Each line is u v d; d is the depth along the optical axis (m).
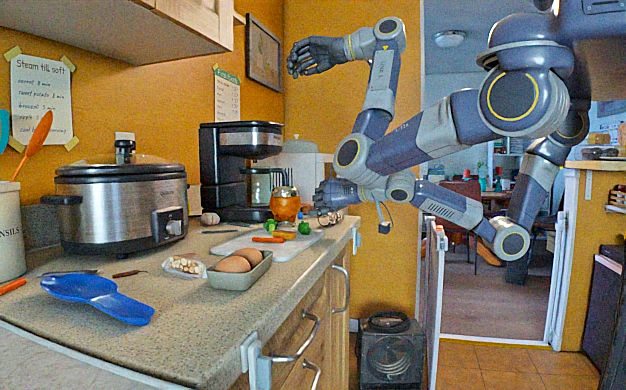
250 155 1.008
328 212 0.868
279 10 2.000
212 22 0.786
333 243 0.754
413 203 0.788
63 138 0.750
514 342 1.881
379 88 0.656
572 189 1.697
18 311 0.380
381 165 0.596
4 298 0.414
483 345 1.890
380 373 1.607
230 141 0.994
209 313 0.406
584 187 1.656
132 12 0.609
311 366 0.650
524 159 0.775
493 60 0.421
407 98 1.894
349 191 0.835
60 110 0.738
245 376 0.435
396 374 1.532
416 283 1.978
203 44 0.817
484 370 1.647
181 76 1.171
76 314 0.387
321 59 0.797
